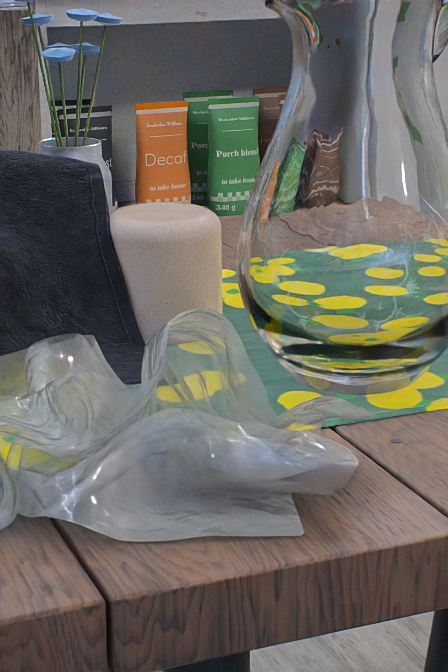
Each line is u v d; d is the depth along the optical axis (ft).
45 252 2.959
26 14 7.291
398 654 6.490
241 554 2.042
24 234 2.958
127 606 1.928
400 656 6.473
